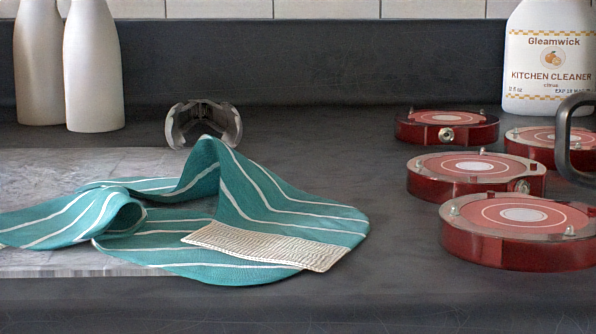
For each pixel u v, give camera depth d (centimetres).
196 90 99.4
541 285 44.3
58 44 86.9
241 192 55.6
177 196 56.4
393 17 100.6
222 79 99.2
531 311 41.5
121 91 85.4
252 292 43.3
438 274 45.9
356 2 100.0
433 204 59.2
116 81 84.3
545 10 90.5
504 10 100.8
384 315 41.2
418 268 46.8
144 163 69.5
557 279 45.2
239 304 41.7
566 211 51.0
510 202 52.9
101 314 40.9
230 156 56.6
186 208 56.8
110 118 84.3
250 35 98.1
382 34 98.7
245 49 98.5
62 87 87.9
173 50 98.2
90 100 83.1
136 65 98.4
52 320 40.6
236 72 99.1
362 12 100.3
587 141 70.5
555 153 56.6
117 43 84.2
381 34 98.6
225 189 54.8
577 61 90.6
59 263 46.5
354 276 45.7
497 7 100.7
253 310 41.2
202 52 98.4
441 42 99.1
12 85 98.4
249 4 99.6
